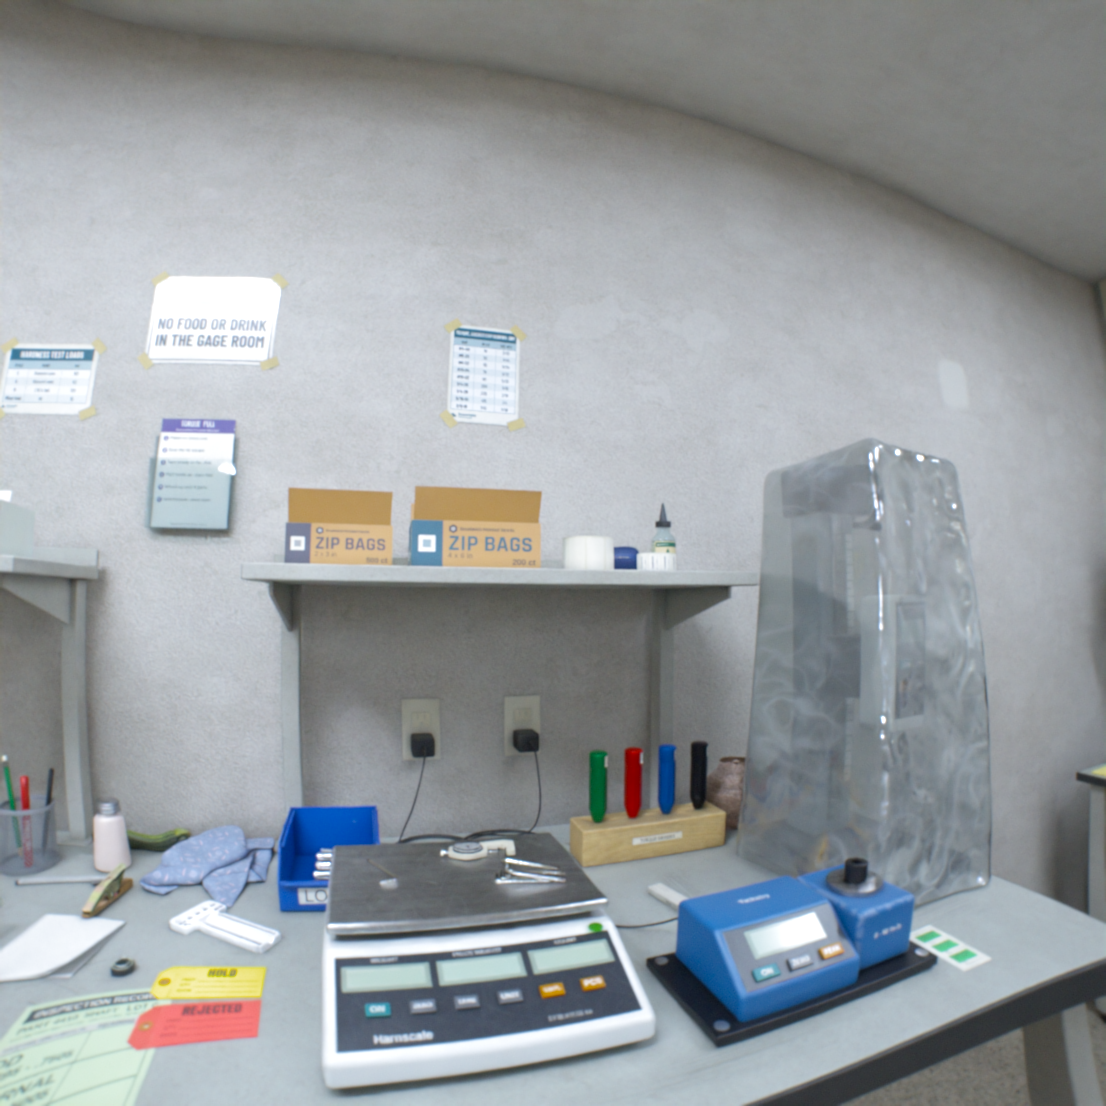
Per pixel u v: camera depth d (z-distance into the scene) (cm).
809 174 147.7
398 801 106.2
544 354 120.9
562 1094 41.8
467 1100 40.9
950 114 123.8
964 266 164.6
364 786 104.8
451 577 80.4
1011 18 100.0
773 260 140.1
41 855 71.3
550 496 118.8
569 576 84.9
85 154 97.0
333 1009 44.6
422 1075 41.6
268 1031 47.2
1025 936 57.7
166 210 101.5
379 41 112.5
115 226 98.4
